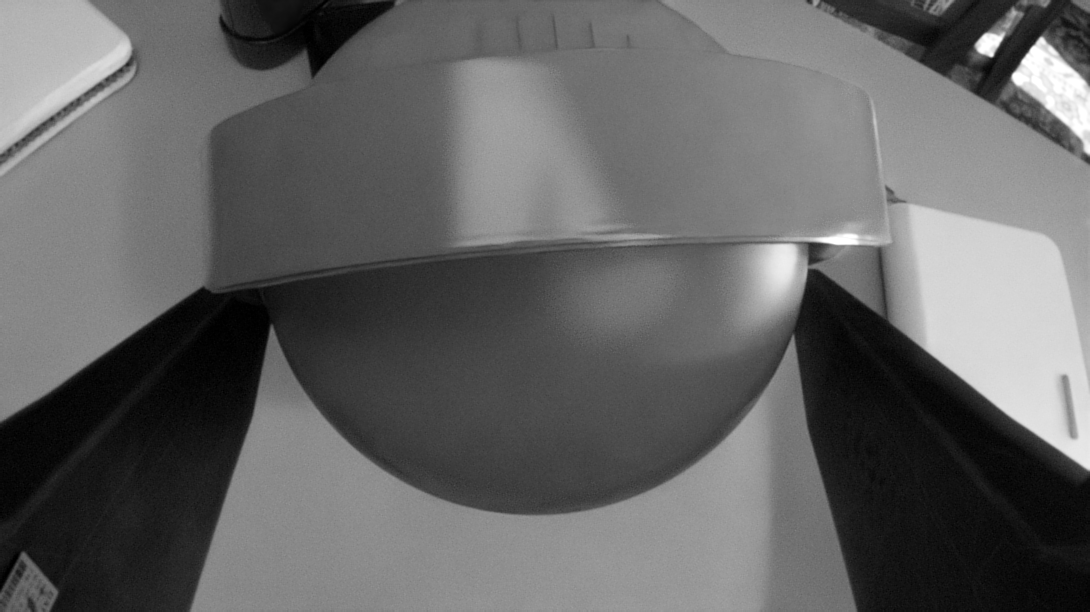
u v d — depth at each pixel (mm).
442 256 61
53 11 366
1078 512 67
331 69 94
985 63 1317
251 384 108
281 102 65
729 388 93
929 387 86
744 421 342
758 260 92
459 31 90
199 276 337
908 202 414
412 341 86
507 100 61
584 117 61
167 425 87
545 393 87
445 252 60
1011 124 458
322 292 89
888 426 89
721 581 309
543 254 86
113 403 78
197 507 95
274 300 93
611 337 87
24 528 63
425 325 86
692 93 63
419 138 61
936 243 374
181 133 370
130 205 348
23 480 67
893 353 93
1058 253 385
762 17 464
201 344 93
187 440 92
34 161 351
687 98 62
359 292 87
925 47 657
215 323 96
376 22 96
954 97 460
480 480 91
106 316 322
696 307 89
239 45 378
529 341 86
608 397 88
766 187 64
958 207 418
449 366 86
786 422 345
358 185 62
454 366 86
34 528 65
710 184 62
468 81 61
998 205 424
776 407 347
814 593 311
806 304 113
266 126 66
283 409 316
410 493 309
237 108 381
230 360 101
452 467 91
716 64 64
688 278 88
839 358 100
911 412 84
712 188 62
